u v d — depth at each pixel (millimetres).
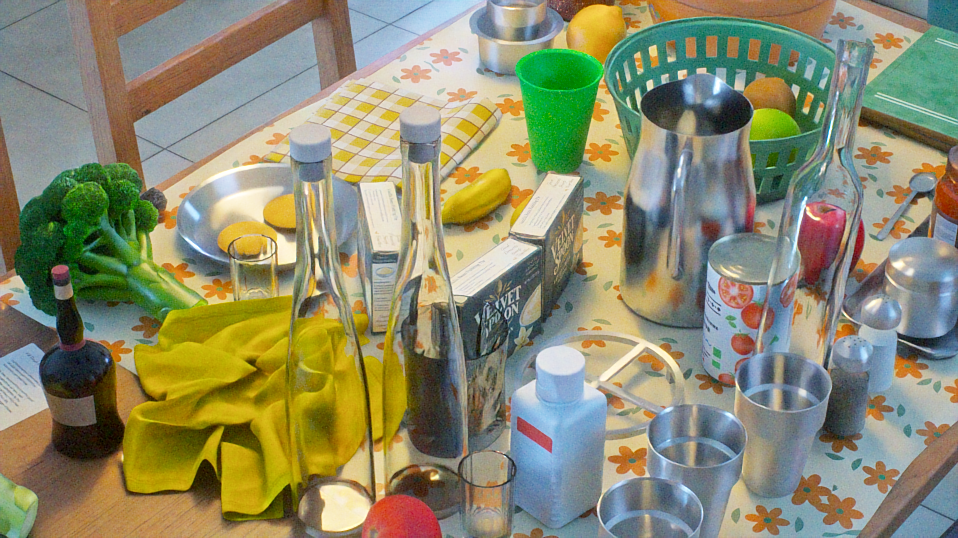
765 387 1520
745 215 1655
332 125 1963
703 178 1619
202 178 1894
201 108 3500
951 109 1975
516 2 2089
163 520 1489
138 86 2289
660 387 1632
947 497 2646
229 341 1647
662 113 1684
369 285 1665
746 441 1417
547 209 1691
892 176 1911
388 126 1966
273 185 1878
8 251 2197
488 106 1972
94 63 2216
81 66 2235
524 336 1670
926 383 1637
